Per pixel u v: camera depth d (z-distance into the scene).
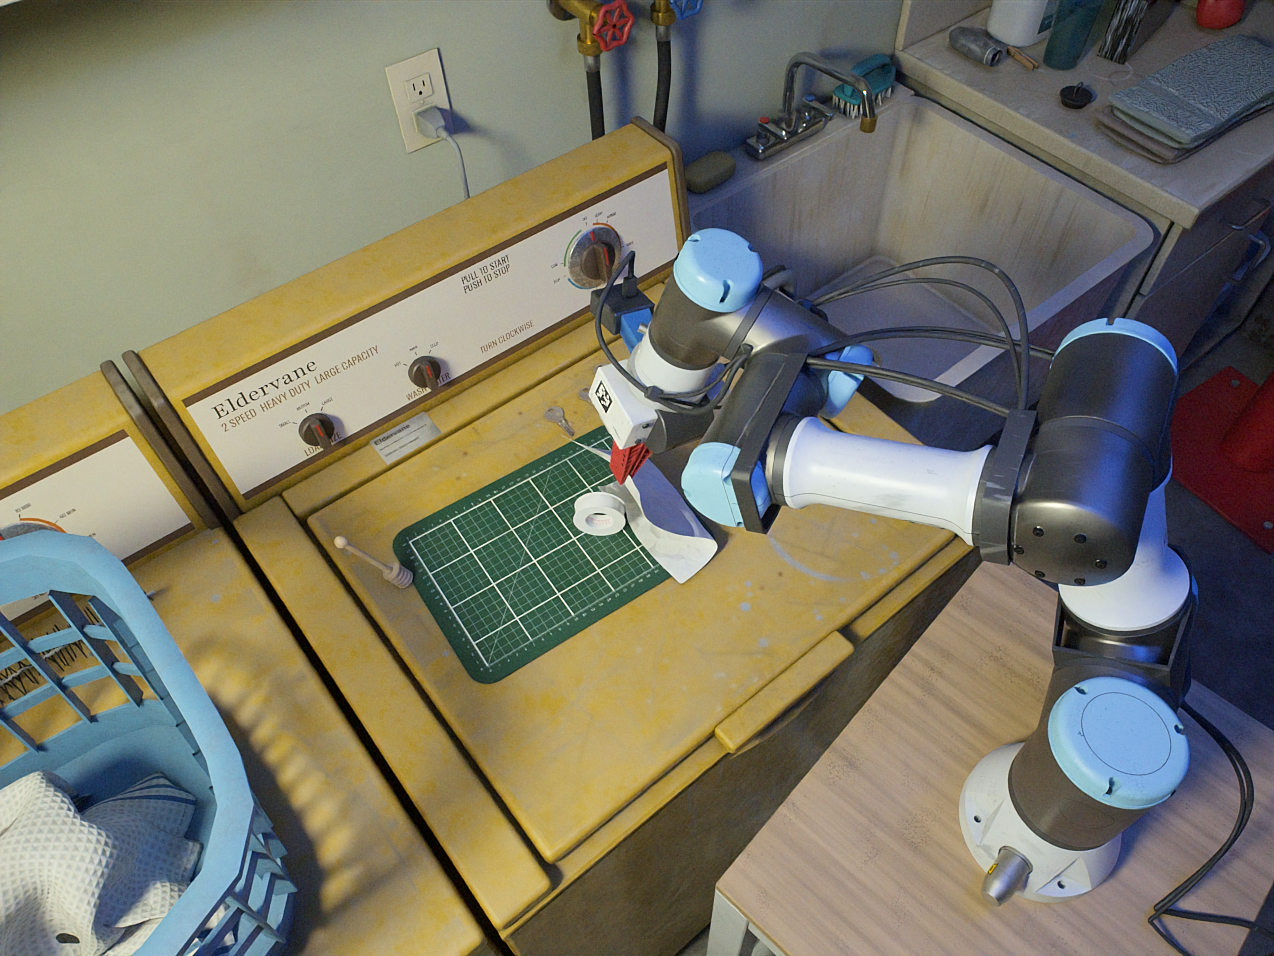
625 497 1.051
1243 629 1.981
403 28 1.074
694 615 0.967
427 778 0.868
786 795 1.264
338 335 1.019
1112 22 1.620
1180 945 0.748
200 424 0.970
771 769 1.095
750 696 0.915
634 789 0.861
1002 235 1.651
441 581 0.991
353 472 1.085
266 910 0.708
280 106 1.038
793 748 1.101
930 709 0.869
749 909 0.766
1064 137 1.523
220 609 0.977
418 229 1.091
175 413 0.946
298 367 1.008
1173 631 0.689
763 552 1.013
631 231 1.208
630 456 0.882
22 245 0.956
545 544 1.018
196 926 0.557
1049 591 0.944
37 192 0.934
